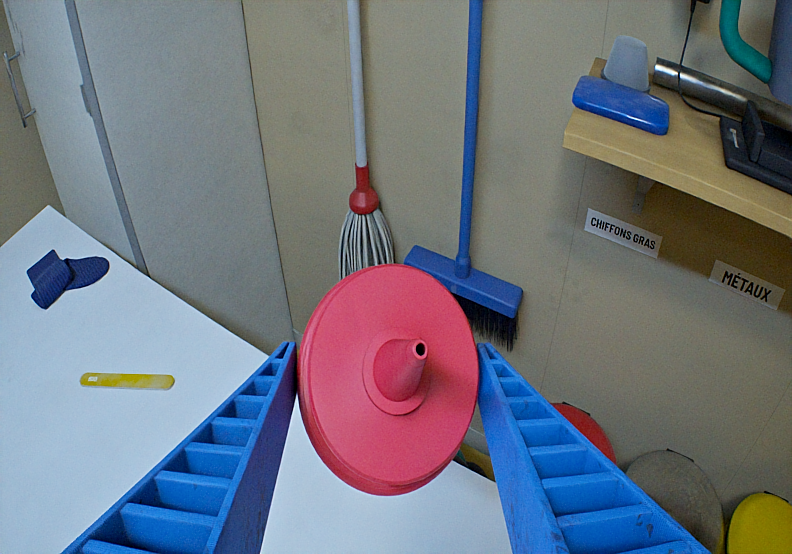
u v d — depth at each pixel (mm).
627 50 589
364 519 424
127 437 479
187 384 530
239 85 1114
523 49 768
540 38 743
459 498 434
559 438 98
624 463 1071
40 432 474
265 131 1215
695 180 460
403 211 1089
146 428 488
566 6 694
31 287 655
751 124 474
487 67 820
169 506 79
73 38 700
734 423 844
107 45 767
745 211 438
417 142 980
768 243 660
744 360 775
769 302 698
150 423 492
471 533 410
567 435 95
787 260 649
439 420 115
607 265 868
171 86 933
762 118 542
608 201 809
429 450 113
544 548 70
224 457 87
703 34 591
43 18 737
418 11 838
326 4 934
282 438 114
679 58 629
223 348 568
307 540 410
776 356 729
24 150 1130
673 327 841
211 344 572
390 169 1052
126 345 571
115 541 67
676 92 619
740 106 555
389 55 916
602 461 84
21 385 521
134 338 580
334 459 123
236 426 96
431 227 1066
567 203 858
